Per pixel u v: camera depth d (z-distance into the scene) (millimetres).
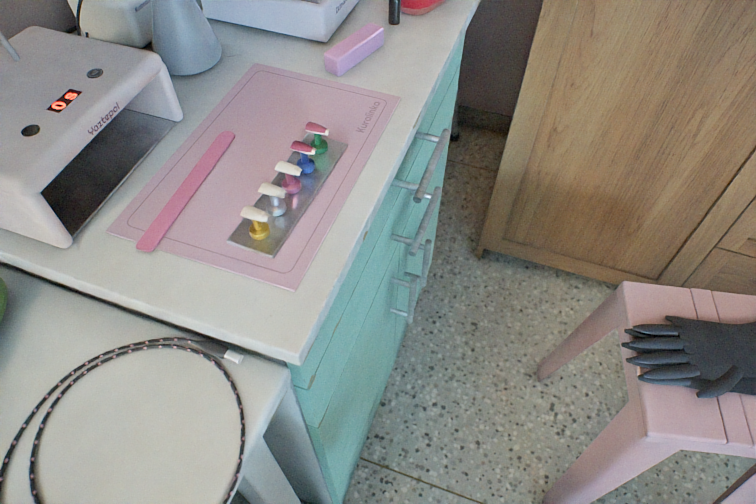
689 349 792
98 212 506
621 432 817
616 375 1270
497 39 1559
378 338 876
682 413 754
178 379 446
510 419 1198
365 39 656
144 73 510
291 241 486
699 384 772
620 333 878
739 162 975
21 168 418
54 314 481
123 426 420
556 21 884
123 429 418
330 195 524
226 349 453
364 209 516
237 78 642
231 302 447
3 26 626
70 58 512
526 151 1113
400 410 1204
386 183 545
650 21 839
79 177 529
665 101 935
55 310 483
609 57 909
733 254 1140
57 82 488
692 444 748
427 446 1157
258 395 438
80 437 413
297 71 654
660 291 883
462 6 760
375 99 620
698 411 756
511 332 1335
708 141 965
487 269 1454
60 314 481
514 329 1340
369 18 734
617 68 919
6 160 423
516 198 1238
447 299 1391
